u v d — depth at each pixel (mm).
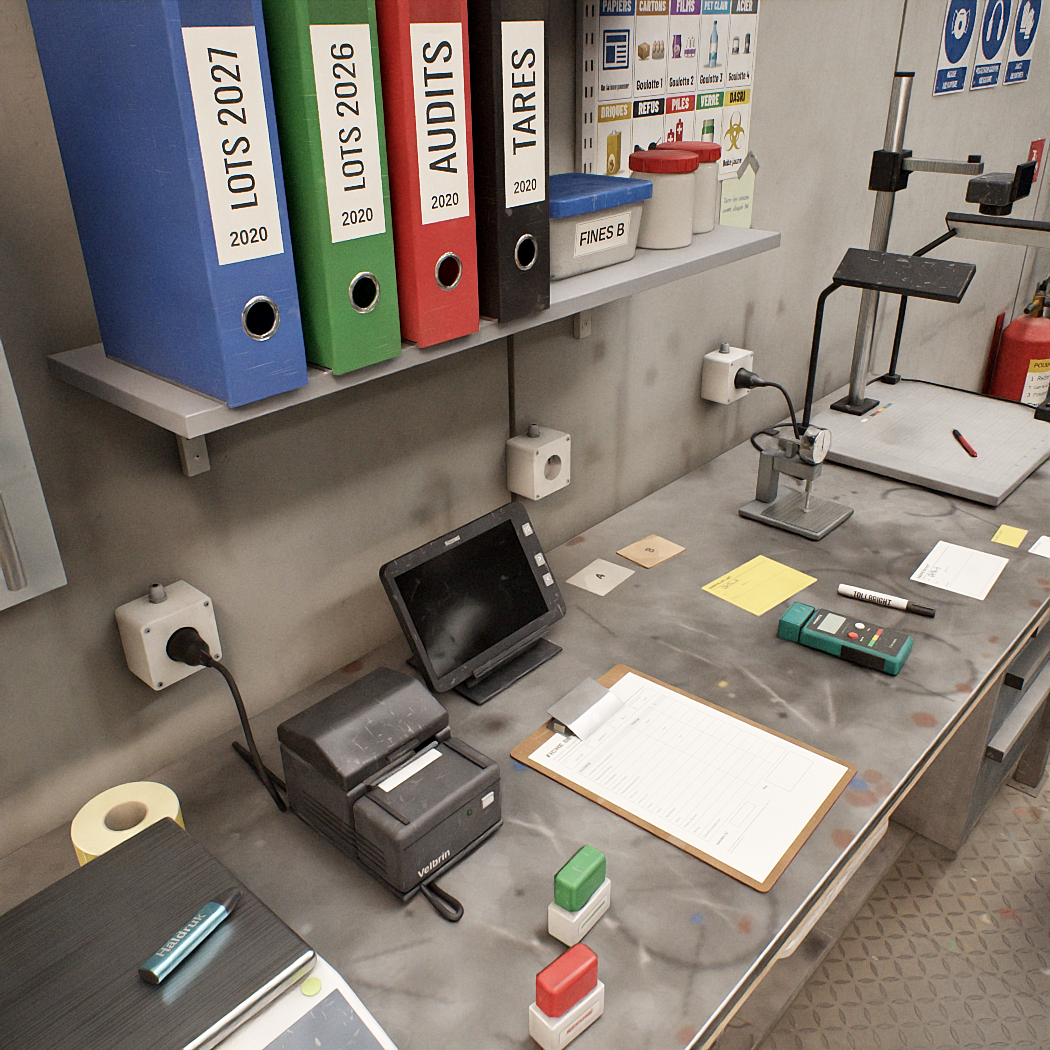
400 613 1175
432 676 1184
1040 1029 1782
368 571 1277
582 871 875
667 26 1392
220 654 1069
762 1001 1651
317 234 759
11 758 980
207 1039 705
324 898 950
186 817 1051
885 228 1863
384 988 861
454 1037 818
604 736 1153
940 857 2149
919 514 1660
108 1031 708
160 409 753
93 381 821
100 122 724
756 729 1160
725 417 1873
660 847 1002
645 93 1401
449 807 939
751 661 1289
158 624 998
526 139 890
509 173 886
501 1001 847
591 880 881
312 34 699
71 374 847
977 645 1313
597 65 1308
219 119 667
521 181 901
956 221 1985
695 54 1460
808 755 1118
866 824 1026
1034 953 1926
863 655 1264
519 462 1402
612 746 1137
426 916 929
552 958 885
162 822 894
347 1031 748
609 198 1084
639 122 1410
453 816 949
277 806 1063
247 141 687
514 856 994
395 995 854
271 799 1073
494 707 1211
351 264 786
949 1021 1799
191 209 681
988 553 1536
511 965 880
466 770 975
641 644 1327
